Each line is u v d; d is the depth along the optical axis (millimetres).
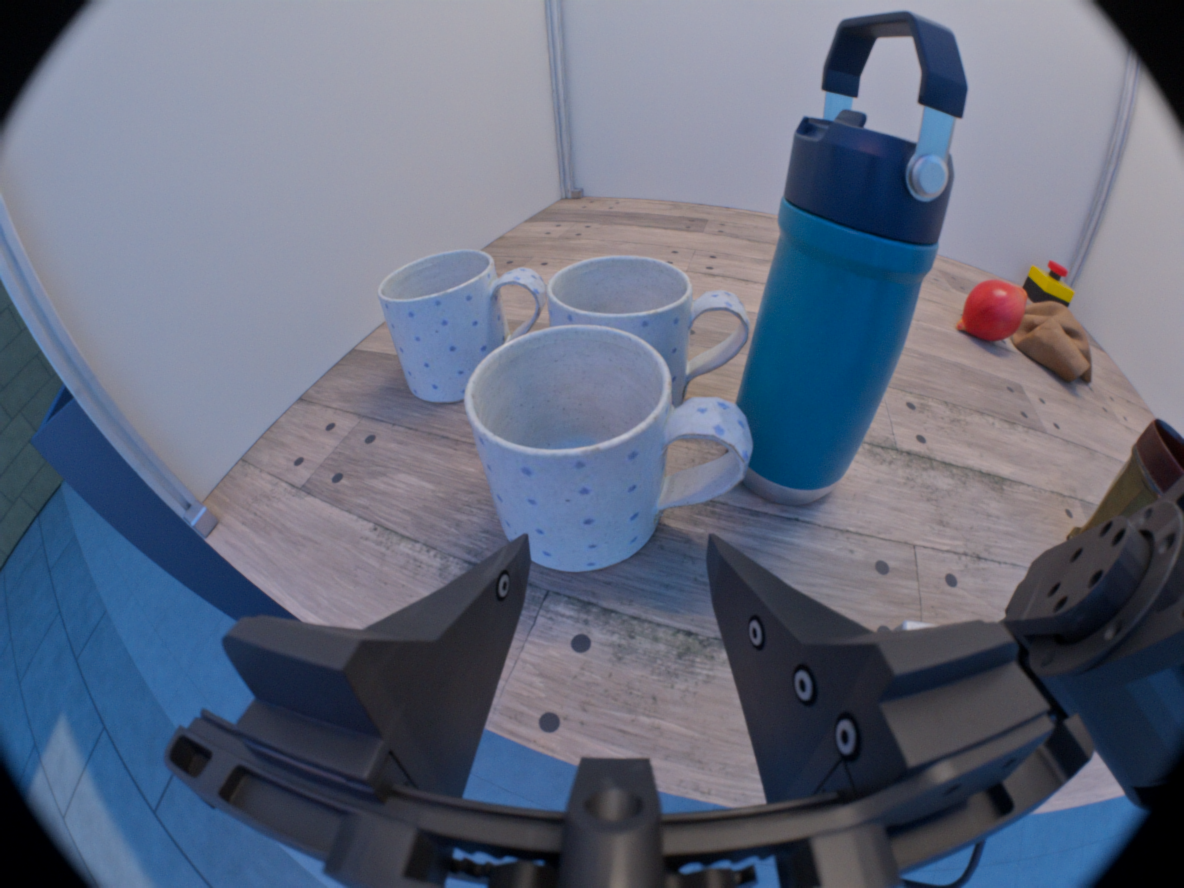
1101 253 326
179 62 116
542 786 710
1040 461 220
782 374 169
